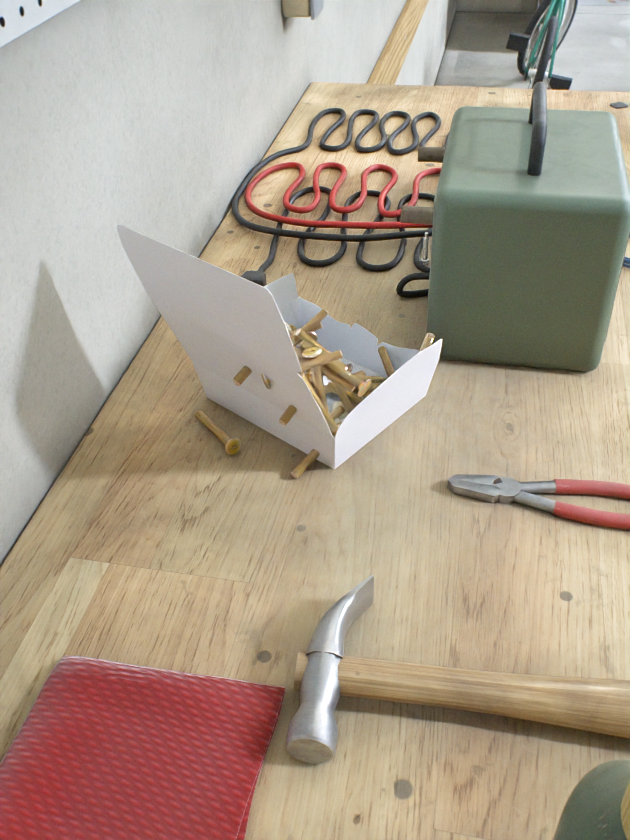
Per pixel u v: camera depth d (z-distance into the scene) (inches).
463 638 21.58
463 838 17.68
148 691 20.21
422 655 21.22
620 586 22.72
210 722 19.66
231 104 40.81
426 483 26.09
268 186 43.85
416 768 18.91
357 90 55.31
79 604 22.84
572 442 27.37
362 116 51.49
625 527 24.16
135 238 23.44
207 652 21.50
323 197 42.59
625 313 33.28
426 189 42.94
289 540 24.41
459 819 17.99
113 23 27.68
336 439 25.51
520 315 29.07
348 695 19.85
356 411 25.51
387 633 21.78
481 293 28.84
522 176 27.65
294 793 18.55
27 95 23.08
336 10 63.37
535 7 202.68
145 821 17.94
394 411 27.94
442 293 29.15
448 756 19.10
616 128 31.07
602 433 27.67
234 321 23.02
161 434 28.36
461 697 19.39
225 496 25.92
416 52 124.58
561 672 20.71
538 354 29.91
